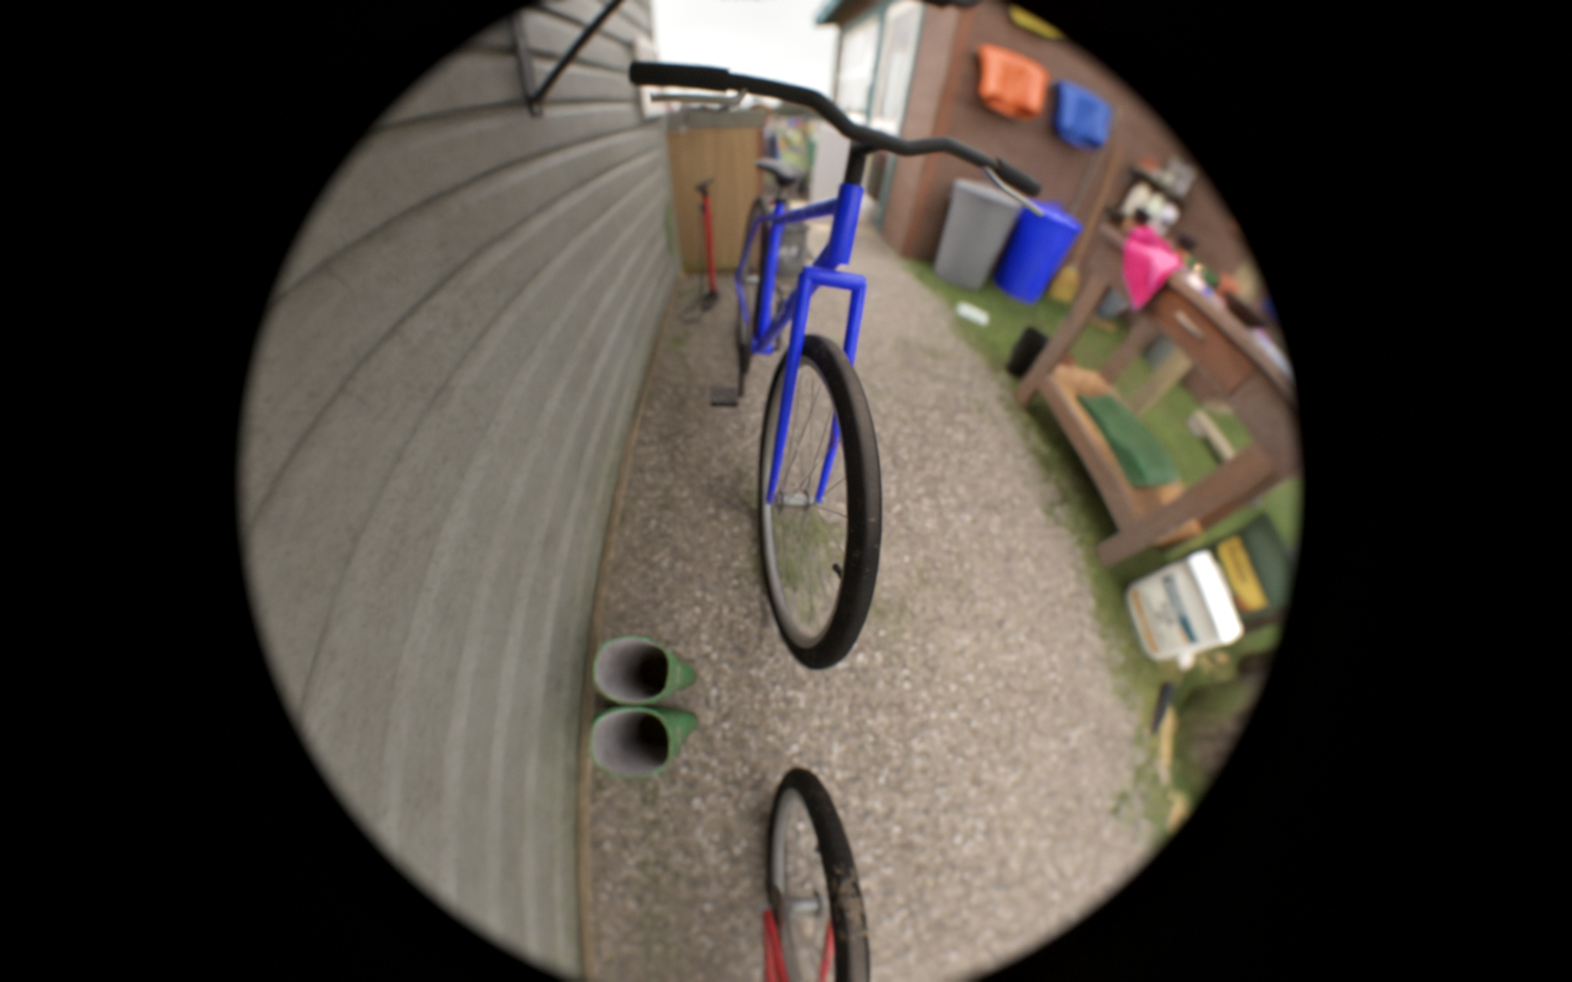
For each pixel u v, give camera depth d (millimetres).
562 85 428
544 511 608
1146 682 723
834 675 803
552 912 325
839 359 449
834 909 244
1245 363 433
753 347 1040
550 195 511
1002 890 463
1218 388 523
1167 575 732
